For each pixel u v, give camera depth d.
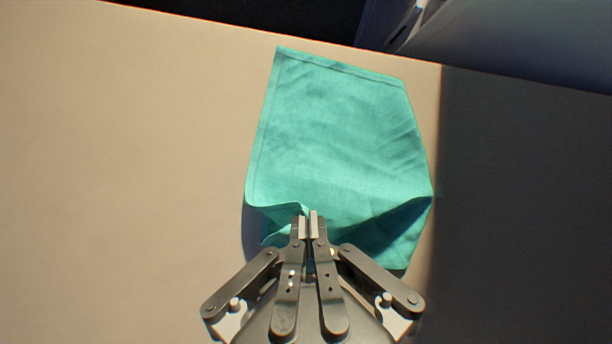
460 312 0.297
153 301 0.281
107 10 0.247
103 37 0.249
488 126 0.274
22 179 0.261
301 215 0.196
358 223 0.251
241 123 0.263
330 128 0.266
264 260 0.155
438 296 0.294
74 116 0.256
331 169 0.263
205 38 0.253
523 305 0.299
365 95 0.263
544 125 0.277
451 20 0.275
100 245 0.271
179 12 0.909
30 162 0.259
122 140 0.261
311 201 0.260
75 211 0.267
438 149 0.275
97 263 0.274
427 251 0.287
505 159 0.279
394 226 0.277
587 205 0.289
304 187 0.258
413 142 0.262
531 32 0.257
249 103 0.262
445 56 0.350
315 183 0.257
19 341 0.280
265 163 0.267
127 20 0.248
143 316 0.282
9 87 0.251
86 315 0.279
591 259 0.296
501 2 0.232
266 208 0.231
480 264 0.292
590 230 0.292
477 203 0.283
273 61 0.257
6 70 0.249
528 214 0.287
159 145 0.263
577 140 0.280
